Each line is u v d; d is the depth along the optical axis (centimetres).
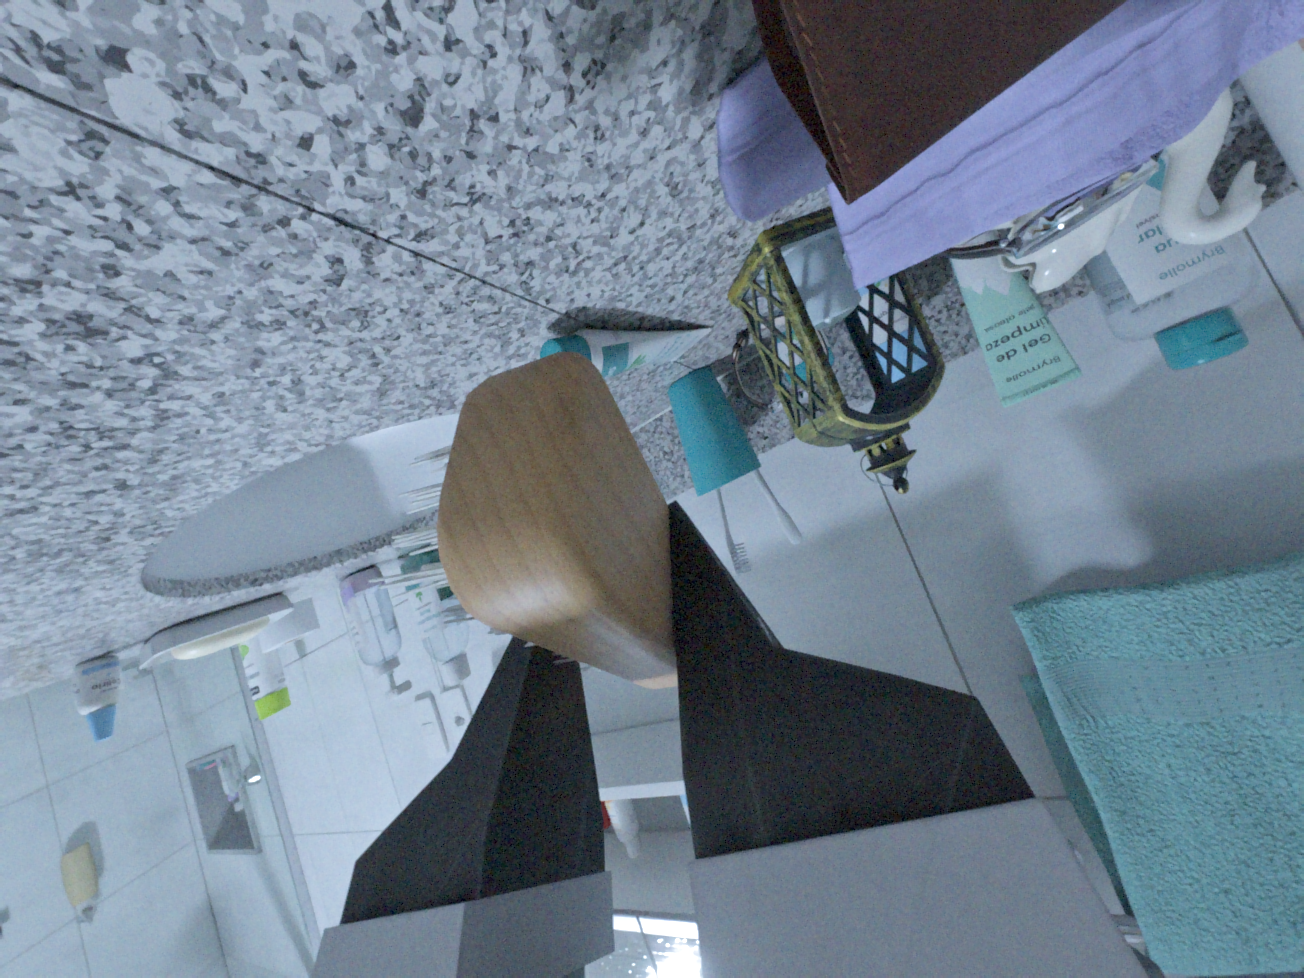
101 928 146.9
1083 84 11.9
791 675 5.4
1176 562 33.3
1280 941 26.9
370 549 52.4
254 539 44.2
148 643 40.5
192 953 160.6
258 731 124.0
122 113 7.3
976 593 39.6
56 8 6.0
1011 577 38.2
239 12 6.8
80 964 141.4
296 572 46.5
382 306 14.2
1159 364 32.7
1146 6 8.5
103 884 150.2
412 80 8.7
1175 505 33.0
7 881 136.2
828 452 44.5
